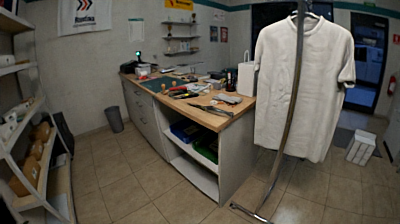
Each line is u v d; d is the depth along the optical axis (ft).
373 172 2.569
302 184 3.373
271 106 2.195
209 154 3.095
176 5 8.341
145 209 2.658
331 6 7.148
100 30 5.211
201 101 2.813
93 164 3.716
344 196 2.356
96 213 1.951
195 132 3.963
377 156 3.120
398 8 3.174
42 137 2.014
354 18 6.075
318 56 1.532
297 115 1.917
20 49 1.720
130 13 6.232
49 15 2.813
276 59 1.973
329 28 1.344
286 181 3.642
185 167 4.118
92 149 4.488
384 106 5.459
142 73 4.805
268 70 2.139
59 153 3.147
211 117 2.199
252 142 3.386
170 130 3.885
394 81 4.455
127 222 2.092
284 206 2.773
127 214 2.333
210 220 2.593
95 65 5.401
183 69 8.582
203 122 2.108
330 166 3.742
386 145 3.265
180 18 8.875
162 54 8.476
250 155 3.543
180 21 8.202
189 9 9.225
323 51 1.479
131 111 6.242
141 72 4.795
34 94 2.809
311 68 1.636
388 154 2.837
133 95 5.059
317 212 2.254
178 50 9.366
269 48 2.047
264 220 2.269
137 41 6.987
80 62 4.727
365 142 3.146
